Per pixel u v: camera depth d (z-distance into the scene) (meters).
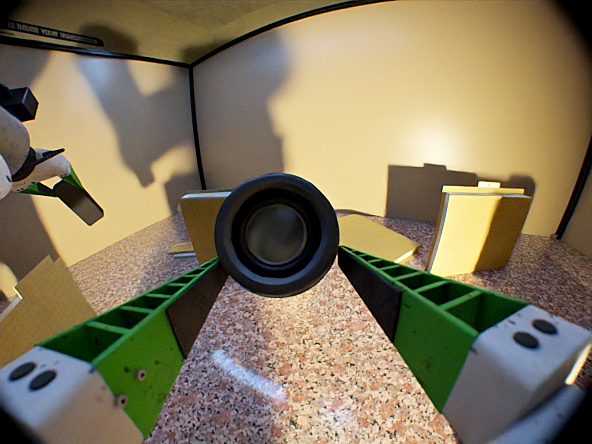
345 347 0.273
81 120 0.479
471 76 0.396
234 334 0.314
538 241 0.392
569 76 0.224
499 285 0.296
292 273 0.099
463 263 0.360
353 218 0.696
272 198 0.109
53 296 0.126
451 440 0.105
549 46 0.225
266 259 0.102
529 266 0.311
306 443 0.139
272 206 0.110
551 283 0.239
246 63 0.755
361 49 0.537
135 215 0.791
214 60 0.817
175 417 0.158
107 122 0.583
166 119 0.861
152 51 0.991
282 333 0.316
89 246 0.579
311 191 0.102
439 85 0.467
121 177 0.700
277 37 0.643
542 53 0.244
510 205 0.286
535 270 0.292
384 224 0.692
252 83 0.787
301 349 0.281
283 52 0.666
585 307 0.158
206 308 0.077
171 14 0.984
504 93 0.357
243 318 0.353
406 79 0.516
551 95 0.273
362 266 0.081
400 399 0.170
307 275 0.091
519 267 0.322
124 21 0.722
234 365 0.252
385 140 0.644
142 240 0.708
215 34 1.429
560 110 0.272
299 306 0.378
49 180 0.412
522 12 0.227
